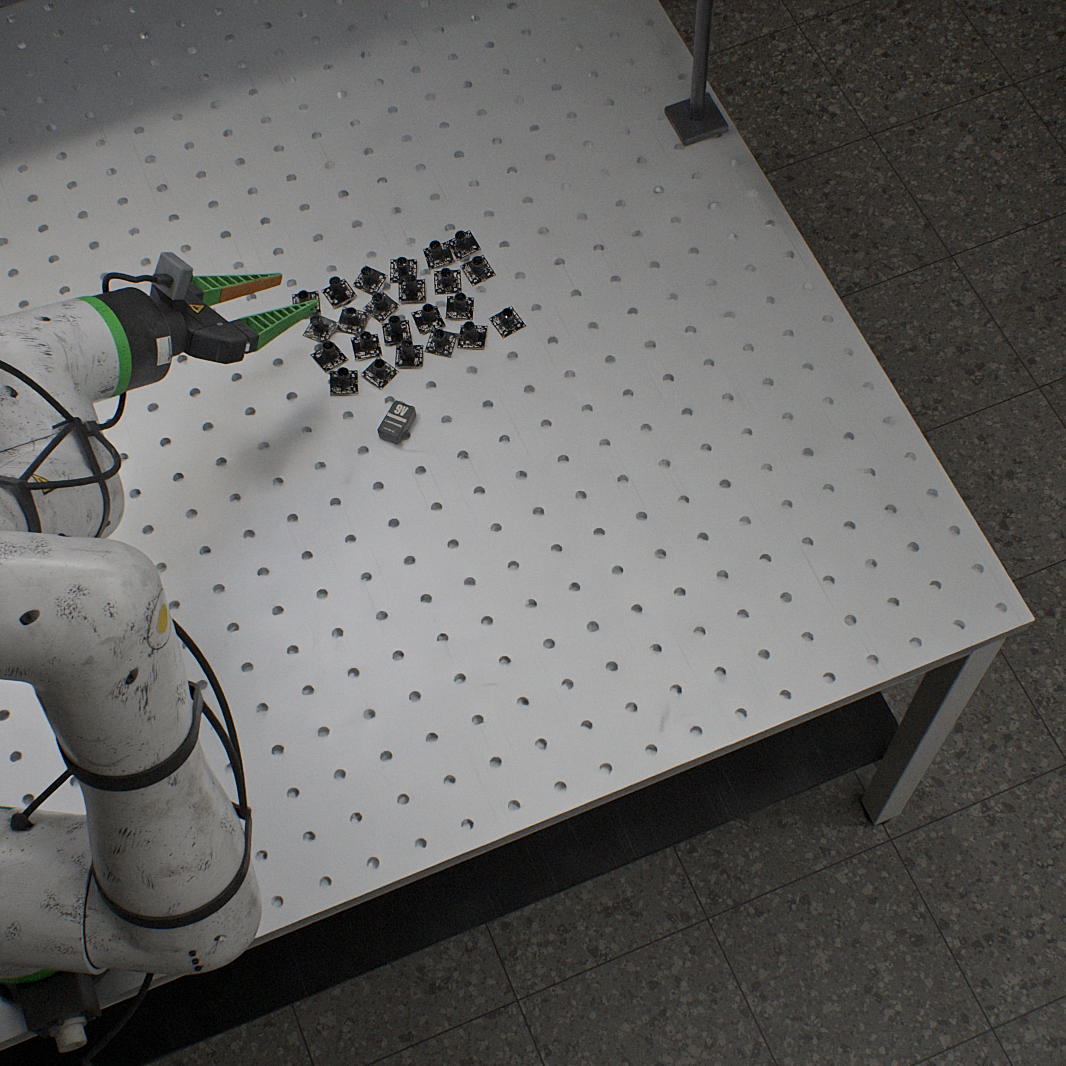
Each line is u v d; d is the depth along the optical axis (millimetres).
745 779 2227
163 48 2095
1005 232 2893
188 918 1315
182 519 1792
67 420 1485
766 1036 2300
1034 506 2653
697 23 1848
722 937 2363
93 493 1479
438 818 1632
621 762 1652
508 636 1717
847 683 1681
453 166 1994
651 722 1669
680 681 1688
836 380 1841
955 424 2725
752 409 1828
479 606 1733
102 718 1119
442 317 1897
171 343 1599
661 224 1945
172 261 1599
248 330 1666
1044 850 2403
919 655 1692
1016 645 2547
